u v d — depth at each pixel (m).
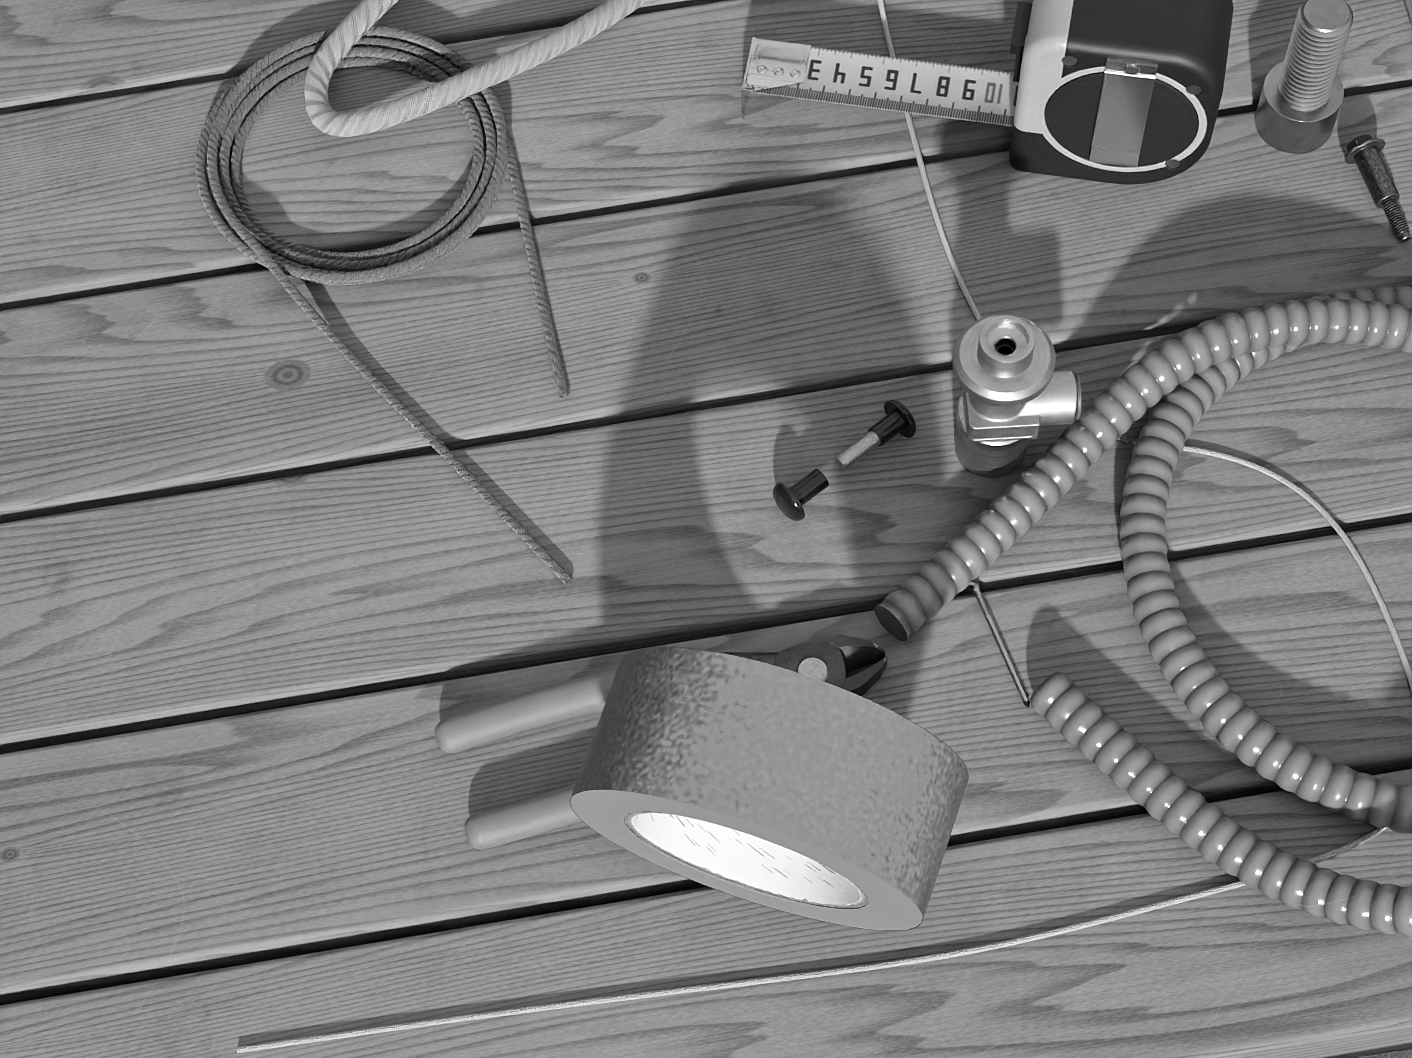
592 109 1.031
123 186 1.025
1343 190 1.001
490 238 1.008
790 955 0.880
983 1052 0.864
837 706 0.787
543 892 0.894
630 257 1.001
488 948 0.886
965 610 0.932
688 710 0.793
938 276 0.992
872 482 0.956
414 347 0.988
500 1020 0.875
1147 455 0.936
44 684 0.935
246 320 0.996
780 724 0.784
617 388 0.977
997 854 0.893
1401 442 0.954
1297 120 0.991
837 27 1.044
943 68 1.012
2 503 0.967
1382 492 0.945
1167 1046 0.862
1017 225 1.000
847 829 0.782
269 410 0.979
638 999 0.876
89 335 0.996
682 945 0.883
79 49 1.054
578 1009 0.875
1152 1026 0.865
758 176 1.015
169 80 1.049
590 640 0.934
